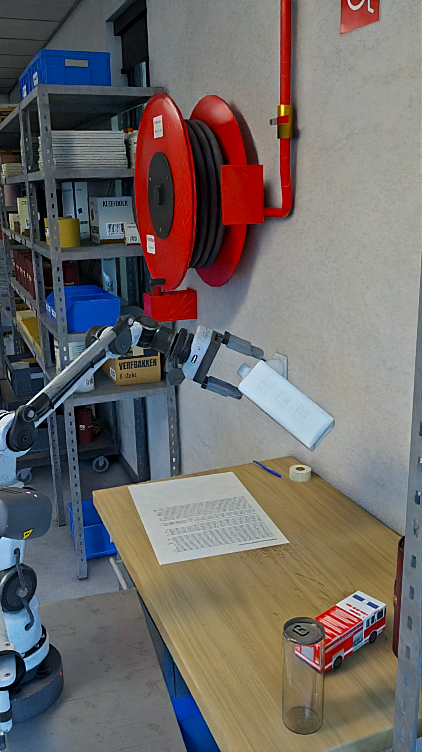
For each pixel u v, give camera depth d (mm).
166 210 2114
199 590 1361
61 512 3579
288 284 1924
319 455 1874
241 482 1852
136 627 1332
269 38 1856
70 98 2891
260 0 1878
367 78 1472
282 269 1947
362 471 1679
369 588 1354
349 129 1557
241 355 2300
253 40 1945
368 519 1632
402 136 1387
